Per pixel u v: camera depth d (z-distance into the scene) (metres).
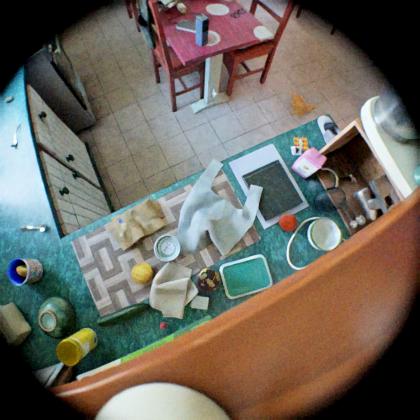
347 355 0.103
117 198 1.707
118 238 0.723
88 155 1.727
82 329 0.673
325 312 0.108
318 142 0.845
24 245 0.738
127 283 0.720
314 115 1.905
